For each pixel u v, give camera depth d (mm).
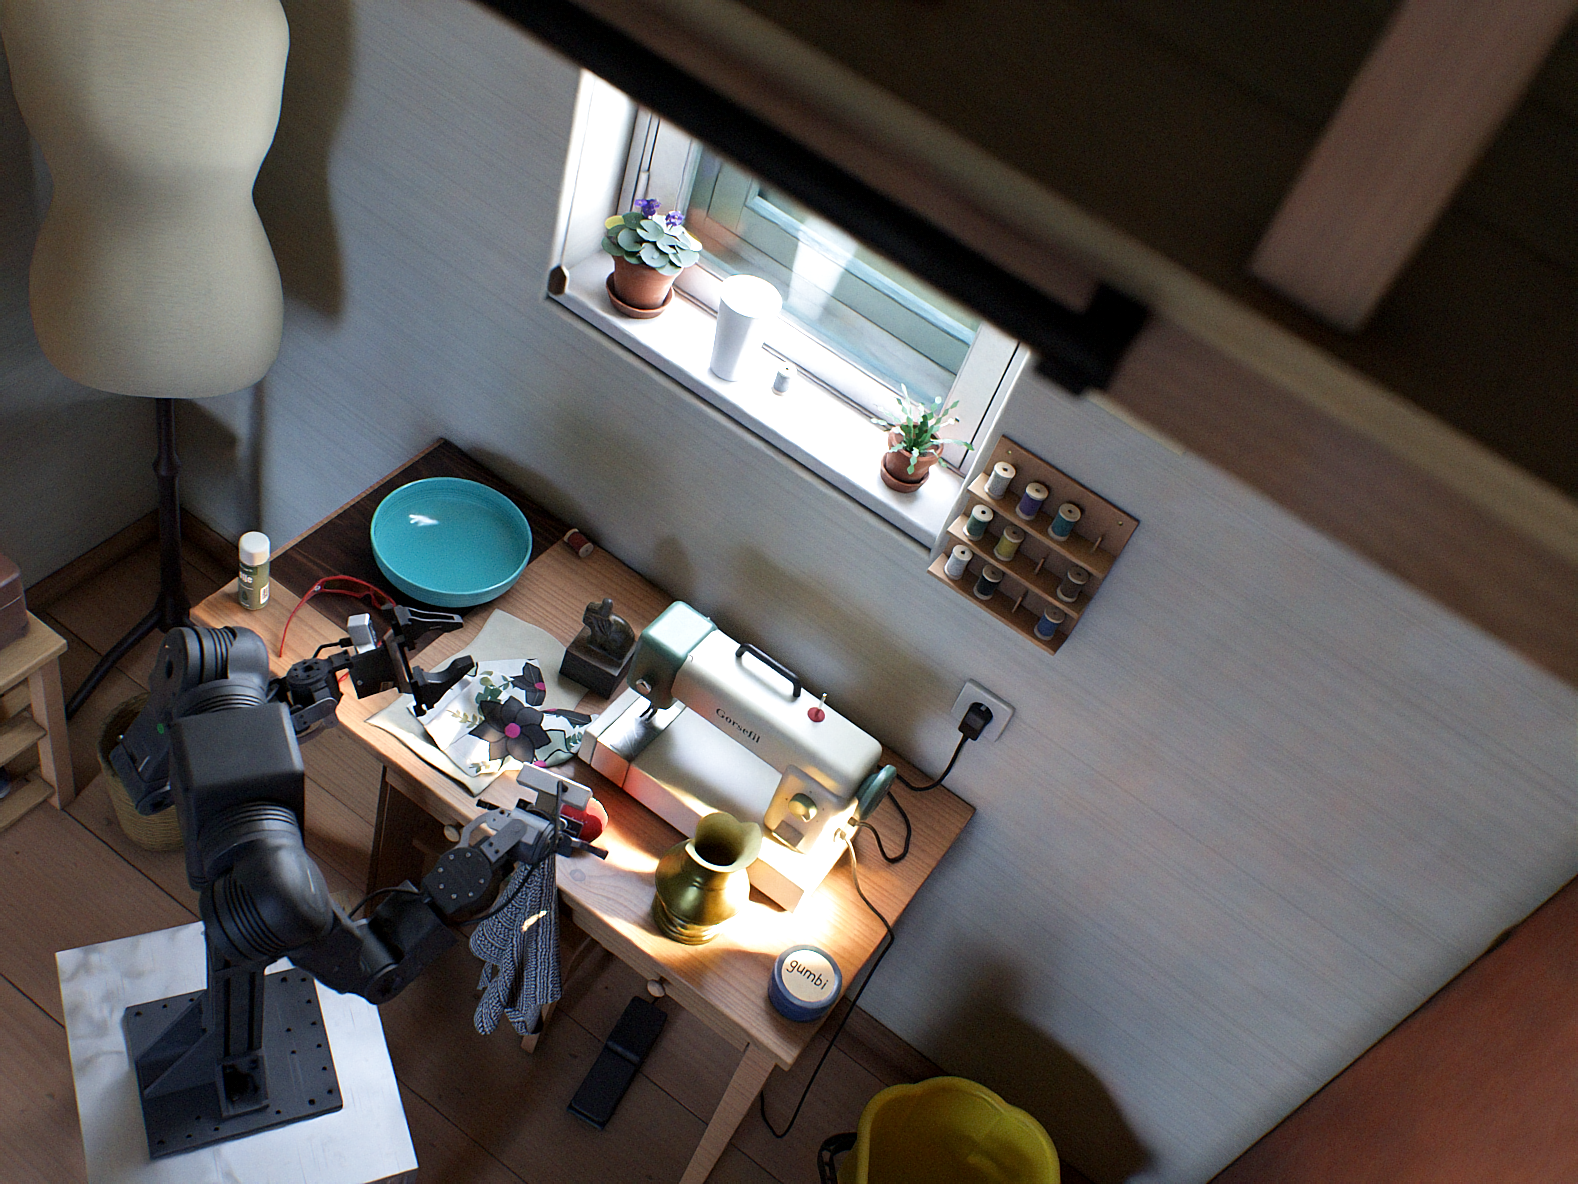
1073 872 2459
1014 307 615
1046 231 639
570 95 2153
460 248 2439
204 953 2320
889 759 2517
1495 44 531
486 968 2397
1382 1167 1927
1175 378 656
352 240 2568
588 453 2540
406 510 2551
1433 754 1978
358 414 2822
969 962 2730
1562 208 734
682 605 2247
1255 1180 2418
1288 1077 2448
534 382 2517
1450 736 1950
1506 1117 1669
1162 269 620
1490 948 2067
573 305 2387
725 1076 2909
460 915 1849
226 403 3033
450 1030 2834
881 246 631
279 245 2678
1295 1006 2355
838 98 658
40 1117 2569
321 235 2604
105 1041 2205
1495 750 1926
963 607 2276
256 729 1693
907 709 2461
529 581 2563
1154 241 625
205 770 1647
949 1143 2637
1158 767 2241
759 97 693
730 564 2501
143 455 3180
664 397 2375
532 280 2391
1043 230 639
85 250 2273
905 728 2488
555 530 2648
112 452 3092
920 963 2809
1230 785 2187
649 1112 2830
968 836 2549
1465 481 601
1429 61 545
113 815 2935
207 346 2404
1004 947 2654
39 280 2333
